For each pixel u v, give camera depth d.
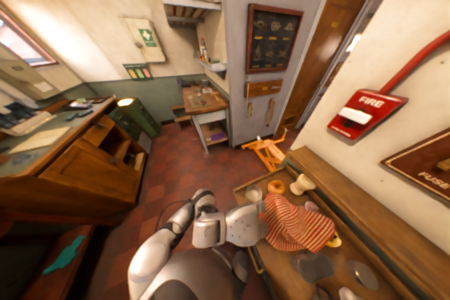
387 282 0.346
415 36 0.191
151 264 0.201
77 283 0.847
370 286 0.318
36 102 1.031
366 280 0.327
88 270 0.896
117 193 1.047
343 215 0.424
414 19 0.187
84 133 0.955
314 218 0.436
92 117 1.059
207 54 1.257
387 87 0.221
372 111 0.246
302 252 0.395
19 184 0.609
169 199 1.314
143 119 1.880
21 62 0.976
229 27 0.781
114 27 1.374
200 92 1.683
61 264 0.750
